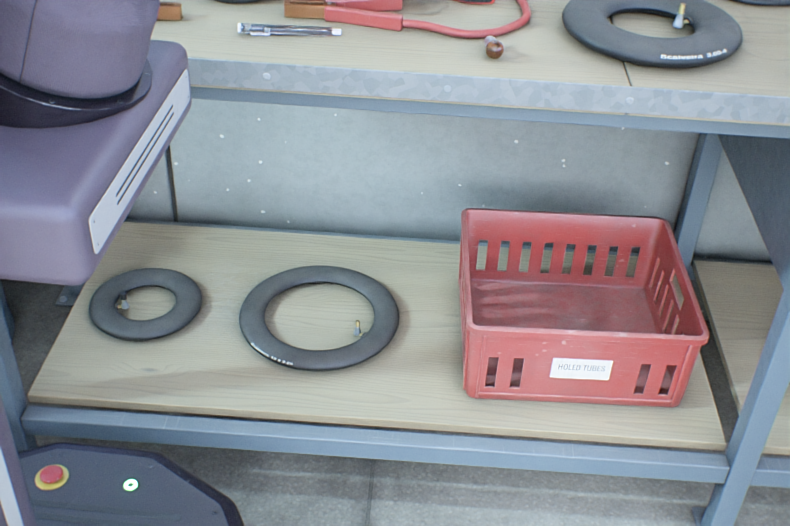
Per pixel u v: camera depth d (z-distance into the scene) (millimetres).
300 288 1904
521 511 1756
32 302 2162
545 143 1971
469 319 1588
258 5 1303
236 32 1228
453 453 1614
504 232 1879
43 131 803
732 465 1594
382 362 1743
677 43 1194
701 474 1614
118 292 1837
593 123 1237
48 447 1496
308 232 2090
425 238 2126
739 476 1607
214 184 2070
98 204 759
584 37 1222
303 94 1233
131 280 1863
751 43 1279
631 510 1770
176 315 1782
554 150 1980
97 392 1648
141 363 1710
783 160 1470
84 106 811
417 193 2058
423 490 1784
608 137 1956
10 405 1592
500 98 1171
